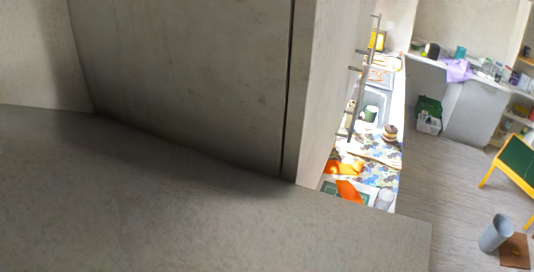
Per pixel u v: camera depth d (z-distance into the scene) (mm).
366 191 1275
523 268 1636
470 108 2613
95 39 313
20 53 255
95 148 218
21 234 110
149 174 201
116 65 324
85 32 313
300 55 230
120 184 161
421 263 234
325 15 234
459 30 2700
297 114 266
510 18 2287
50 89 319
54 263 113
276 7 212
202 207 177
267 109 275
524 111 2601
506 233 1767
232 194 215
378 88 1991
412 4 2265
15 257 100
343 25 345
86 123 307
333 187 1289
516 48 2231
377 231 232
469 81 2463
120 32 289
